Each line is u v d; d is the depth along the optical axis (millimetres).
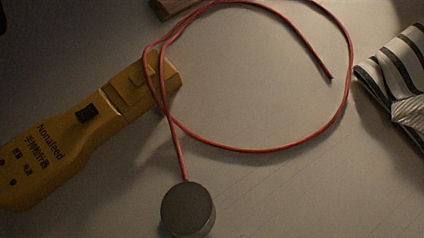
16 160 367
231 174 388
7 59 461
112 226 364
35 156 368
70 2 506
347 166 392
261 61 457
